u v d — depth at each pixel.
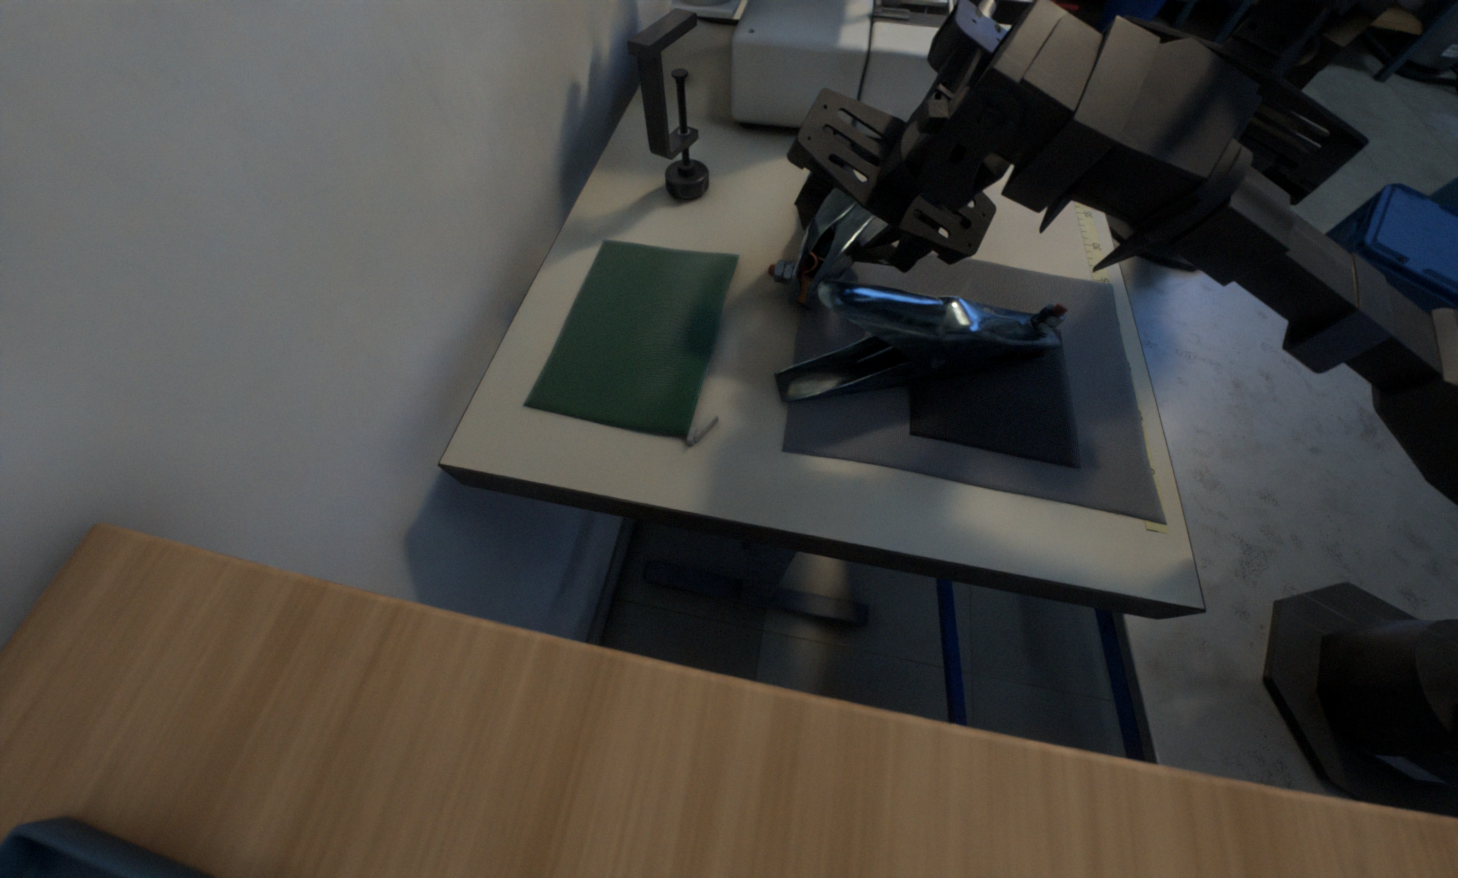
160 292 0.202
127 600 0.170
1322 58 0.460
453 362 0.410
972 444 0.350
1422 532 0.469
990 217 0.324
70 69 0.159
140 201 0.189
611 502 0.343
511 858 0.136
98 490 0.192
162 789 0.143
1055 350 0.388
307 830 0.139
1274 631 0.424
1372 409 0.538
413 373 0.366
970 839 0.137
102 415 0.190
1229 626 0.432
